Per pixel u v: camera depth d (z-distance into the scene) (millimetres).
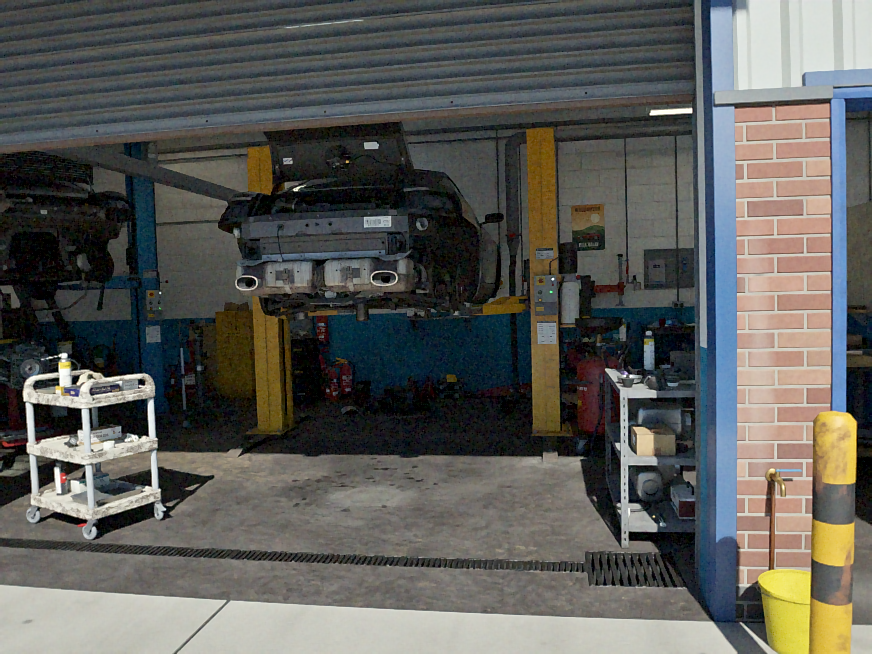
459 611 2975
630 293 8880
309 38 3303
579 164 8888
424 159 9205
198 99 3406
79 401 3897
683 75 3056
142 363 8111
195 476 5369
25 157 6175
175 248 9849
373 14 3253
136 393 4204
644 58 3081
